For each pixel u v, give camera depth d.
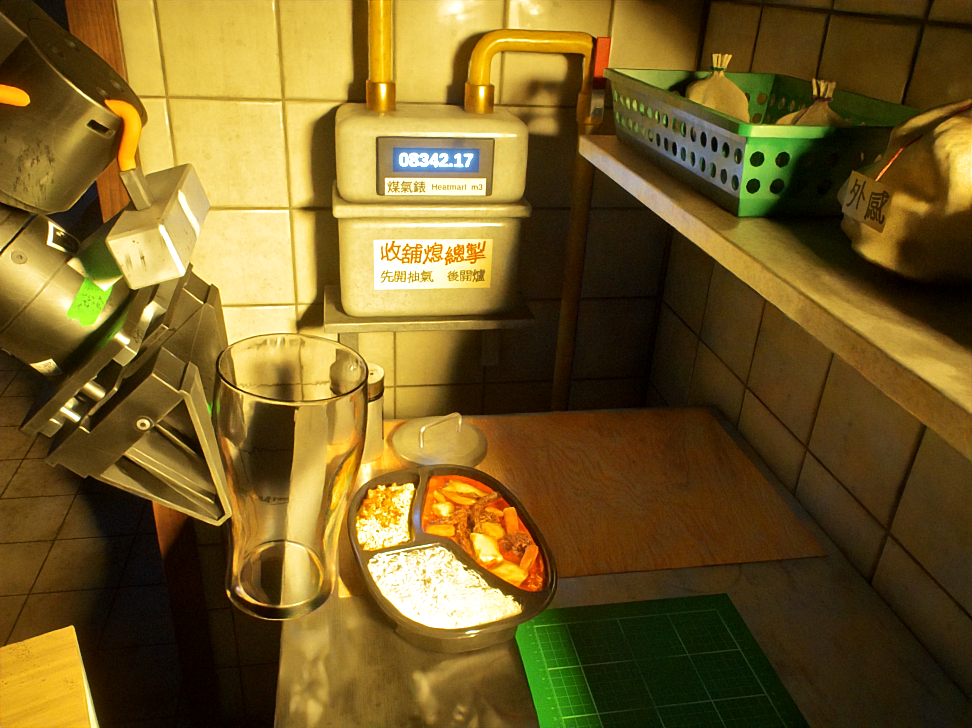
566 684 0.672
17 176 0.325
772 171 0.609
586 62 1.050
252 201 1.139
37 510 2.170
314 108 1.096
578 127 1.089
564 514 0.884
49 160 0.326
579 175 1.112
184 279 0.424
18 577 1.939
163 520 1.344
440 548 0.767
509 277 1.100
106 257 0.363
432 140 0.988
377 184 1.003
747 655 0.711
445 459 0.945
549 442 1.017
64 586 1.919
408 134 0.988
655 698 0.664
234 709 1.589
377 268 1.060
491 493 0.862
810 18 0.879
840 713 0.662
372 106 1.018
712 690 0.674
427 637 0.683
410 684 0.667
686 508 0.905
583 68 1.134
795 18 0.908
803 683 0.689
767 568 0.821
